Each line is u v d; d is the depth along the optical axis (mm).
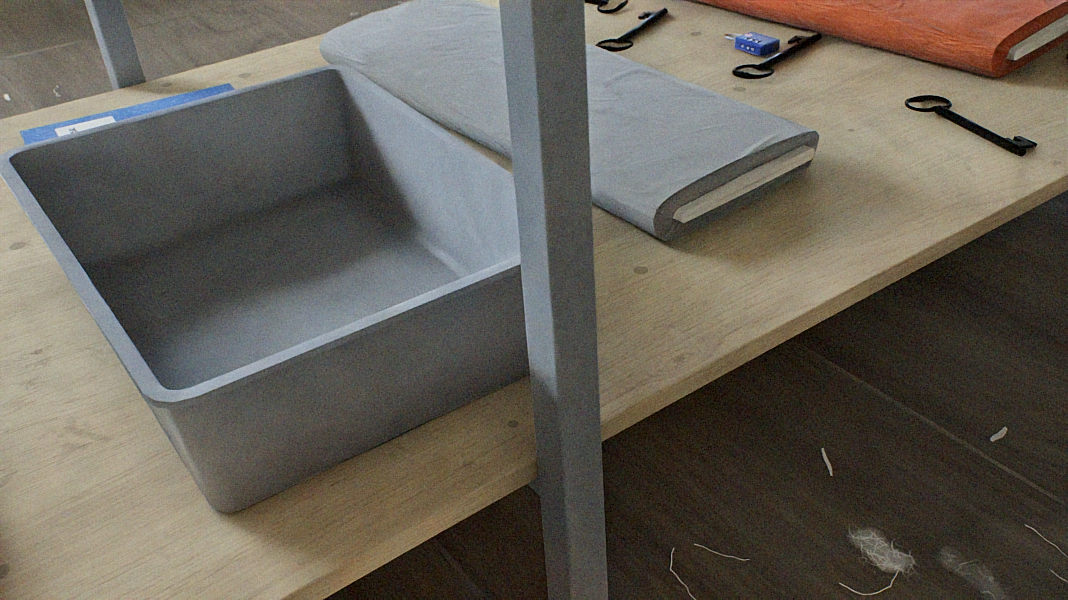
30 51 1960
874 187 982
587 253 613
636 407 756
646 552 907
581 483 699
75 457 746
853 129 1079
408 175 941
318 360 660
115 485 721
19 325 883
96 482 724
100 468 735
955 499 939
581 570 739
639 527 930
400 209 975
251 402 647
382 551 665
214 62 1882
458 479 702
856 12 1224
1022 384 1057
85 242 940
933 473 965
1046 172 983
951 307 1166
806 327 840
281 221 990
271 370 633
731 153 945
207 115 958
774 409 1046
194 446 646
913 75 1173
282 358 636
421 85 1134
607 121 1007
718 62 1241
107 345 852
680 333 818
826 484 960
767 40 1247
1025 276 1205
